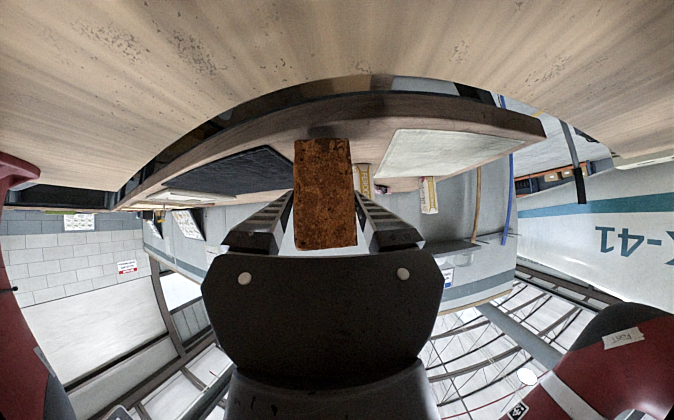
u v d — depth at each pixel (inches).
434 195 12.24
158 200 12.64
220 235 34.30
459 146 5.61
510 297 107.29
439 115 3.91
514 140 3.75
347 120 4.49
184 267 38.27
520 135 3.27
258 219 3.44
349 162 4.70
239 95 1.99
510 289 18.81
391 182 16.14
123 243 37.33
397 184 17.61
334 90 21.68
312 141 4.60
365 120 4.43
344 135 5.47
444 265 24.09
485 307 86.92
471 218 23.59
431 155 7.27
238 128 5.37
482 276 21.65
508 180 21.62
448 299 22.98
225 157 5.88
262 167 8.04
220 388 36.09
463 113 3.72
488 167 23.15
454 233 24.23
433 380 49.90
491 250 21.74
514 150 4.73
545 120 21.25
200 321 88.05
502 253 20.85
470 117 3.65
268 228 3.19
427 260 2.16
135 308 33.94
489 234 21.86
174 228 40.78
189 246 37.67
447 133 4.63
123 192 20.70
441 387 58.65
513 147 4.44
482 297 20.92
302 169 4.45
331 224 4.41
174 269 40.11
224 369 64.94
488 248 21.99
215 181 9.51
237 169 7.70
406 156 7.69
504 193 21.81
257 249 2.42
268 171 8.98
